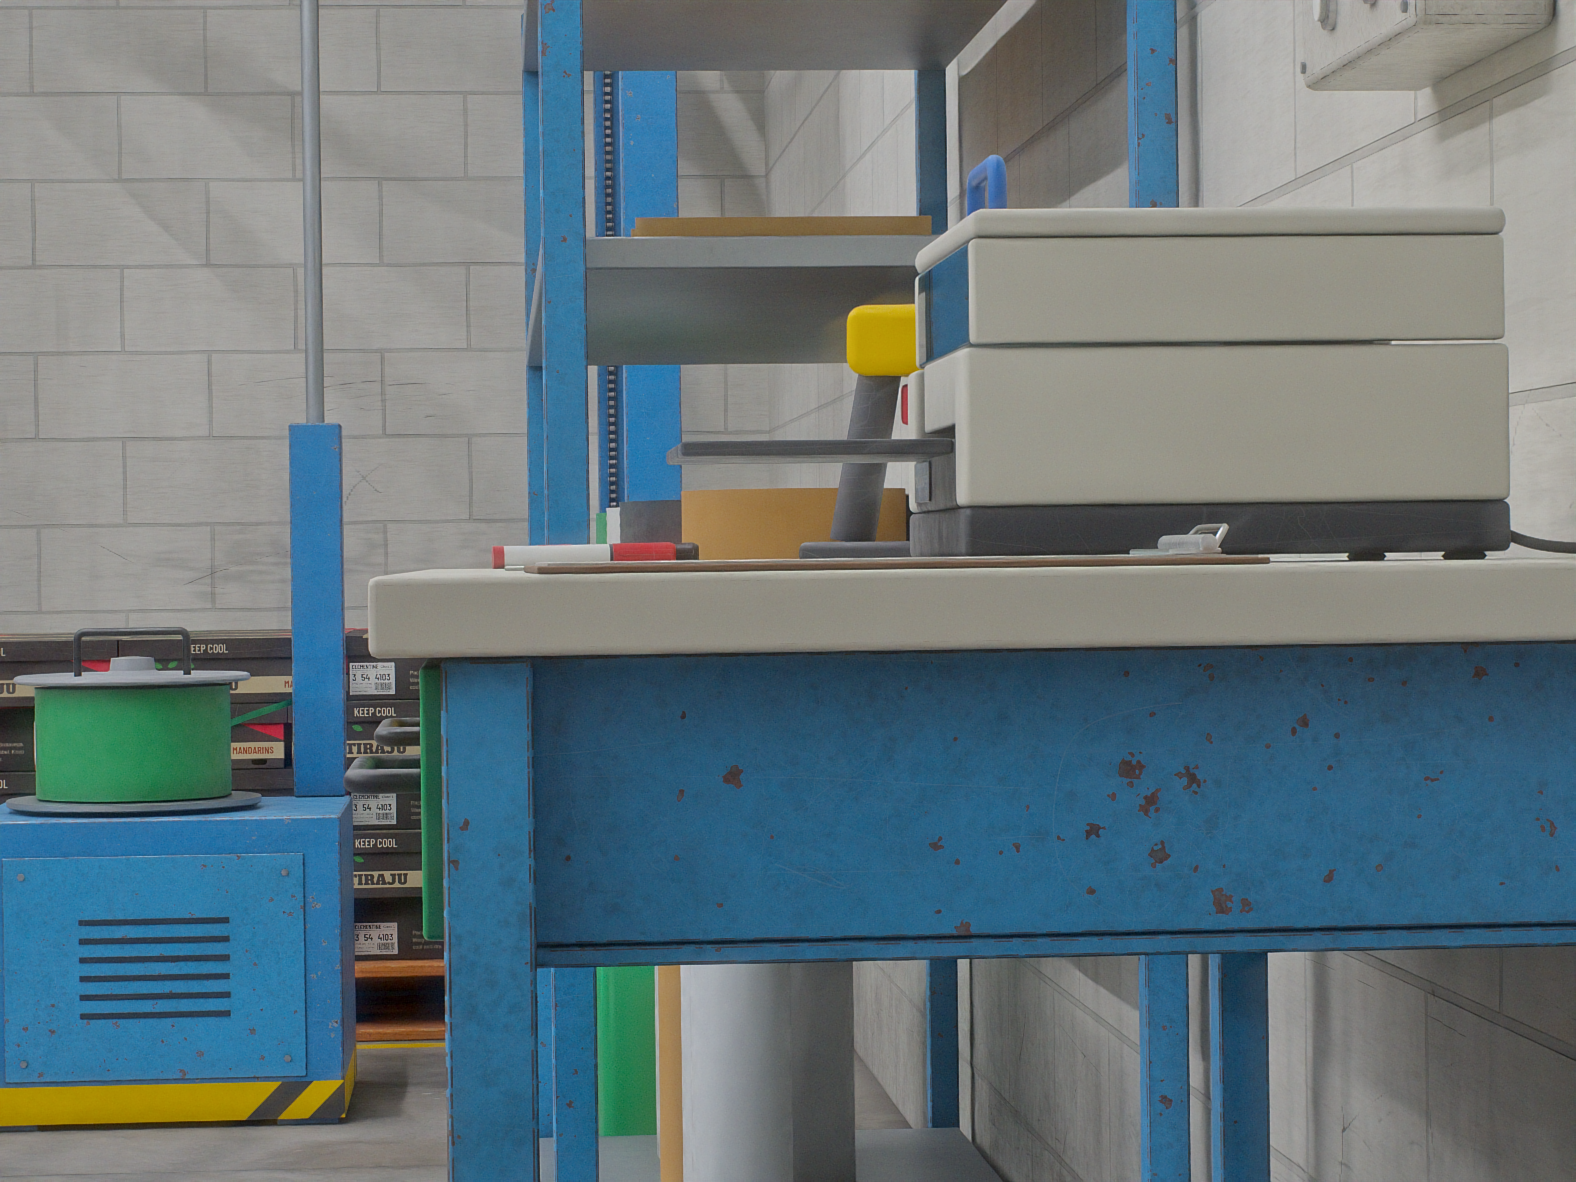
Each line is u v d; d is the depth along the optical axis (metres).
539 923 1.686
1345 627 1.654
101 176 8.826
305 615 6.606
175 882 6.113
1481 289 1.932
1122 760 1.706
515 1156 1.649
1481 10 2.296
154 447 8.841
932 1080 5.227
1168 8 3.463
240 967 6.123
